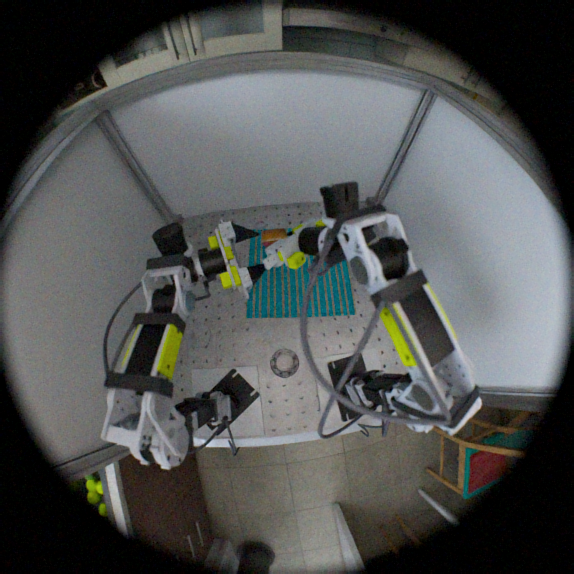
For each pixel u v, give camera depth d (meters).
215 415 0.376
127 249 0.548
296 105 0.463
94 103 0.278
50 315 0.258
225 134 0.528
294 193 0.830
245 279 0.402
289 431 0.545
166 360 0.241
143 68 0.431
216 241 0.430
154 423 0.184
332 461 1.140
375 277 0.230
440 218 0.529
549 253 0.208
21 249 0.196
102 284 0.429
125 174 0.509
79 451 0.235
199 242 0.812
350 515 0.943
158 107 0.387
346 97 0.437
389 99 0.428
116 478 0.410
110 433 0.155
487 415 1.153
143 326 0.271
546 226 0.205
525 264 0.267
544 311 0.227
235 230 0.425
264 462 1.144
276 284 0.730
